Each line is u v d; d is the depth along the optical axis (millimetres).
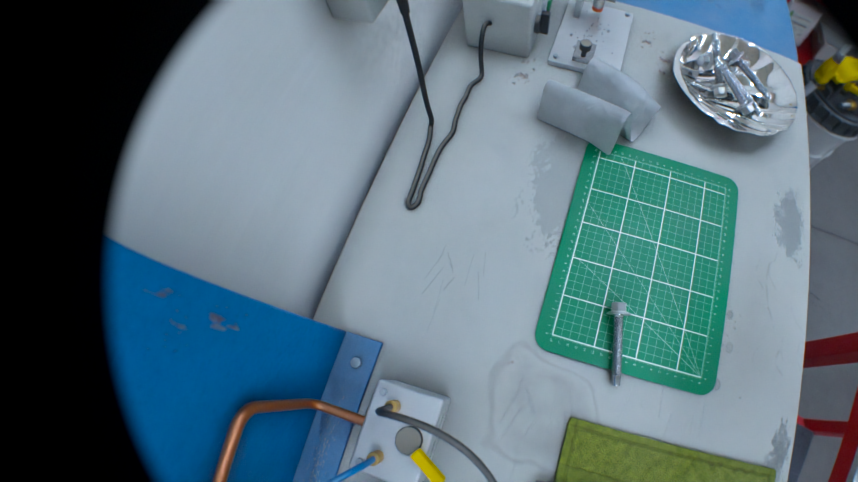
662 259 445
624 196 468
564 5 568
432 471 314
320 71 321
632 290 434
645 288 435
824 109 907
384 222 453
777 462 385
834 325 1355
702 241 453
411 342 413
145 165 186
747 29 683
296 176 337
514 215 460
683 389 403
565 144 490
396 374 403
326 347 373
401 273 435
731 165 490
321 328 353
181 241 232
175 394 193
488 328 420
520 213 461
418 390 366
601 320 423
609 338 417
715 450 388
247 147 268
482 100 507
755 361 417
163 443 186
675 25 565
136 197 186
